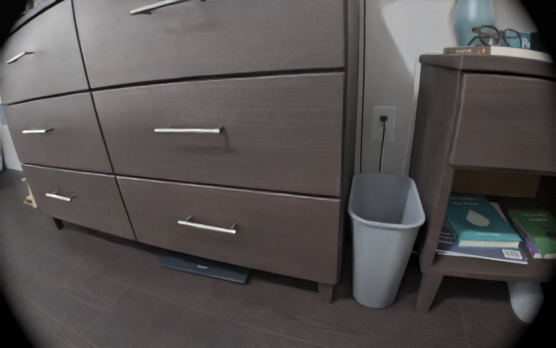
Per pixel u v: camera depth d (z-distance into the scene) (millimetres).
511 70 335
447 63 426
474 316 558
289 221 555
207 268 769
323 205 512
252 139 507
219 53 460
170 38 479
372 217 767
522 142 366
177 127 557
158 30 481
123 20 497
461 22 529
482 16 494
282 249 594
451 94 421
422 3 687
